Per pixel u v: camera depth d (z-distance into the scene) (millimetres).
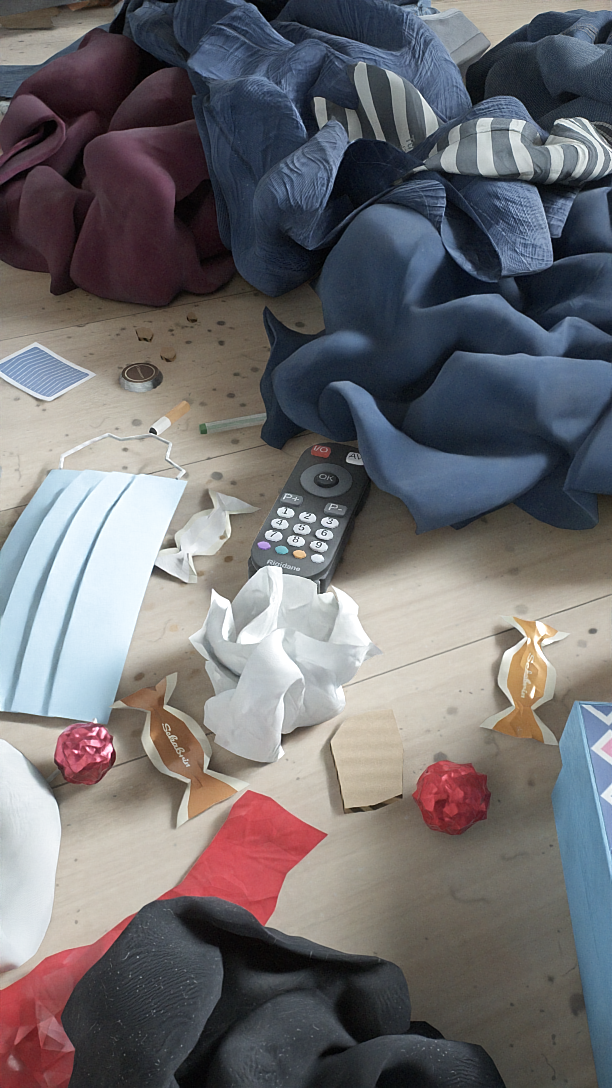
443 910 342
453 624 448
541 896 346
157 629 444
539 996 319
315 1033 284
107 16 1306
